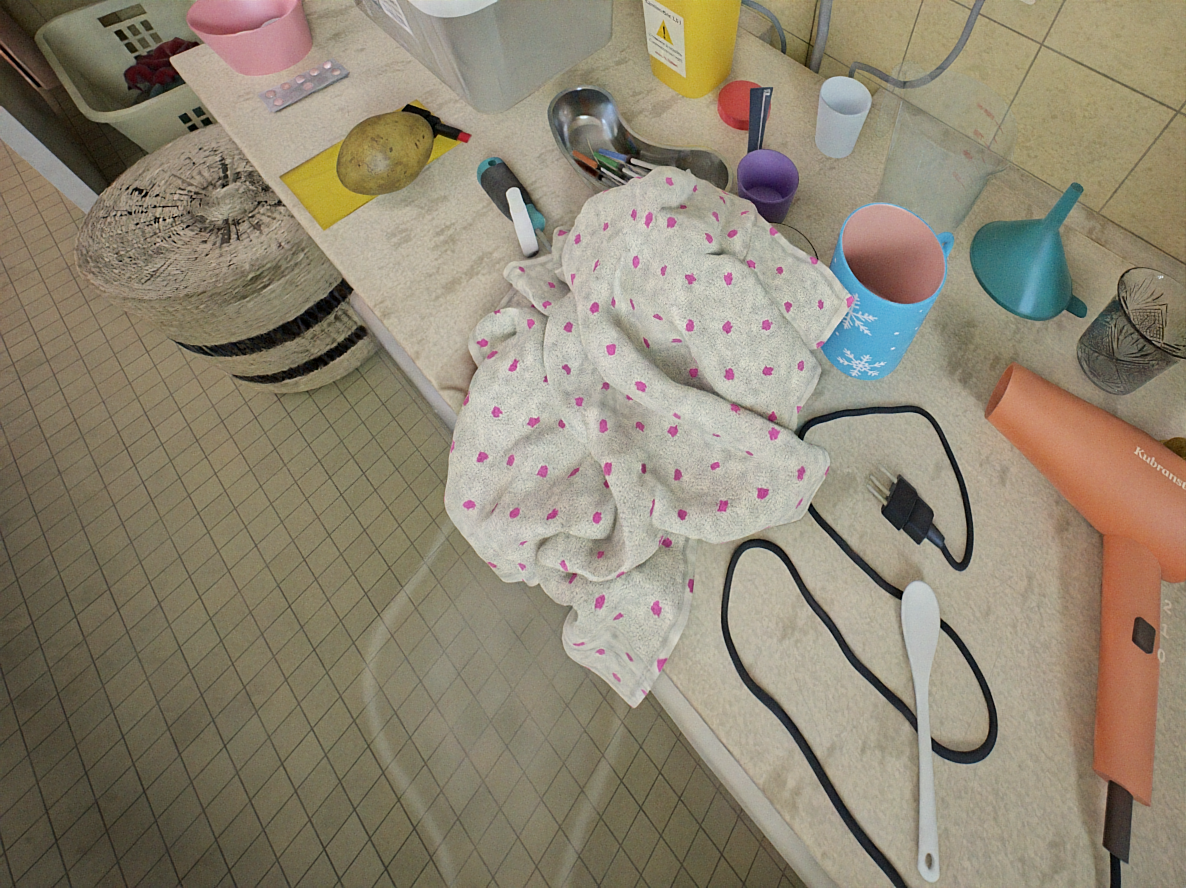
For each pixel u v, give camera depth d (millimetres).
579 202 611
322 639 1050
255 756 948
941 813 346
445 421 742
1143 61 568
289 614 1067
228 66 686
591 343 395
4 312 1362
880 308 435
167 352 1343
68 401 1256
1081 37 594
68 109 1772
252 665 1018
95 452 1200
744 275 415
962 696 382
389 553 1142
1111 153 634
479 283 538
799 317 442
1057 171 687
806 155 691
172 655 1015
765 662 382
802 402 436
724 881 915
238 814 907
